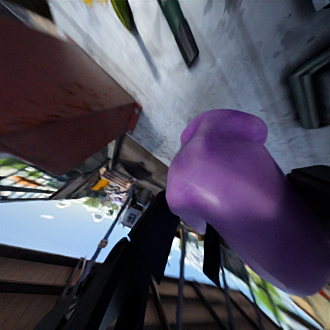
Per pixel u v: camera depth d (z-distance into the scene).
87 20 0.128
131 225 4.461
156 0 0.098
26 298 2.544
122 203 6.448
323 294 0.944
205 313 5.053
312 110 0.104
